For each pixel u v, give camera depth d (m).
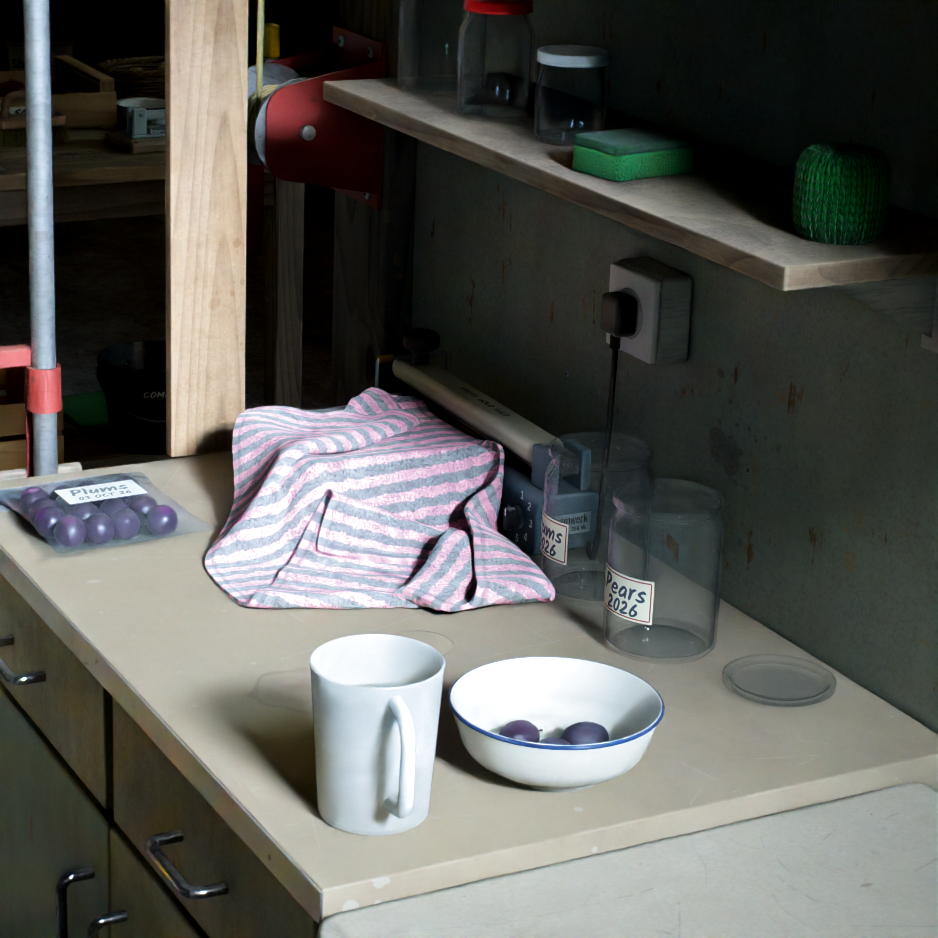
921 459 2.051
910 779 2.025
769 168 2.162
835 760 2.011
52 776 2.370
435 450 2.473
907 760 2.017
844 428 2.143
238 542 2.380
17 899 2.541
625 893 1.781
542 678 2.036
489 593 2.261
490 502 2.440
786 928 1.740
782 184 2.098
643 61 2.364
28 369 2.620
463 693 1.987
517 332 2.661
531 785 1.936
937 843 1.875
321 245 7.279
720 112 2.256
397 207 2.842
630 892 1.782
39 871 2.453
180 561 2.388
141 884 2.162
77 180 4.414
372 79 2.529
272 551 2.392
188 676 2.124
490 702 2.017
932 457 2.037
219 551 2.381
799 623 2.243
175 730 2.018
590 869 1.814
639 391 2.447
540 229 2.588
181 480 2.618
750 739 2.044
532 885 1.787
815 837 1.877
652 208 1.987
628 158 2.075
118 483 2.480
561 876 1.802
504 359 2.696
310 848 1.829
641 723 1.985
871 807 1.930
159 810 2.096
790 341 2.201
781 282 1.819
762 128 2.199
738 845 1.860
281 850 1.826
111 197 4.509
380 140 2.805
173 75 2.544
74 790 2.310
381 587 2.318
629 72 2.390
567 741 1.969
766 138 2.195
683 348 2.347
